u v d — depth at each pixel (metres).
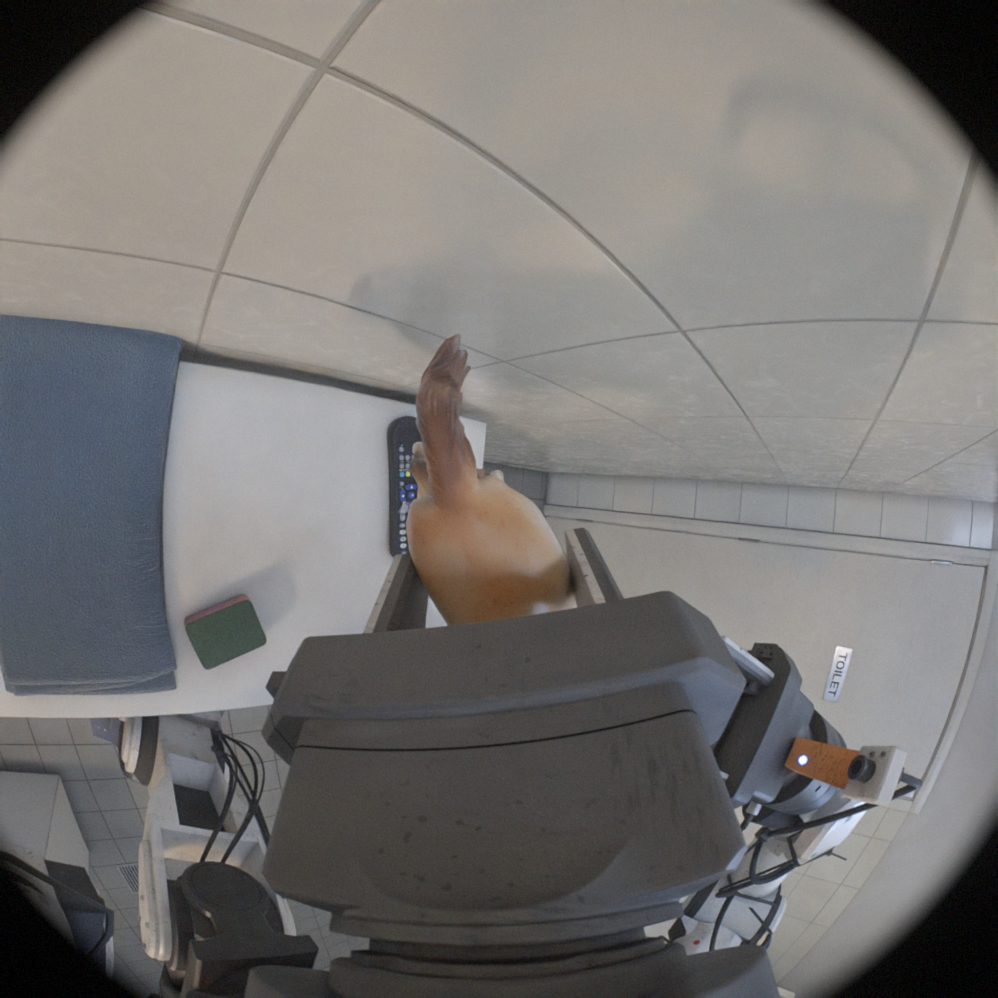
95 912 0.054
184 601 0.390
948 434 0.291
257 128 0.099
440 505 0.133
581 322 0.303
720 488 1.456
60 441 0.258
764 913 0.219
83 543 0.286
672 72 0.069
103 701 0.299
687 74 0.068
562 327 0.318
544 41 0.068
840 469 0.731
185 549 0.392
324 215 0.173
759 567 1.320
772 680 0.203
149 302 0.243
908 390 0.238
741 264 0.173
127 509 0.323
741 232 0.146
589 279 0.233
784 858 0.214
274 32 0.055
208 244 0.181
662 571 1.630
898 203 0.076
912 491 0.797
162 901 0.171
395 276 0.250
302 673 0.081
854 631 1.000
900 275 0.116
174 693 0.372
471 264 0.231
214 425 0.408
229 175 0.125
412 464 0.190
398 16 0.058
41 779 0.502
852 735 0.912
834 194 0.093
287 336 0.365
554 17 0.057
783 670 0.200
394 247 0.212
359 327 0.346
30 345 0.209
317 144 0.117
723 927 0.231
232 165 0.118
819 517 1.148
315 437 0.505
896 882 0.522
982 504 0.637
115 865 0.612
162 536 0.368
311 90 0.085
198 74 0.061
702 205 0.137
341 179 0.144
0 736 0.445
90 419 0.283
